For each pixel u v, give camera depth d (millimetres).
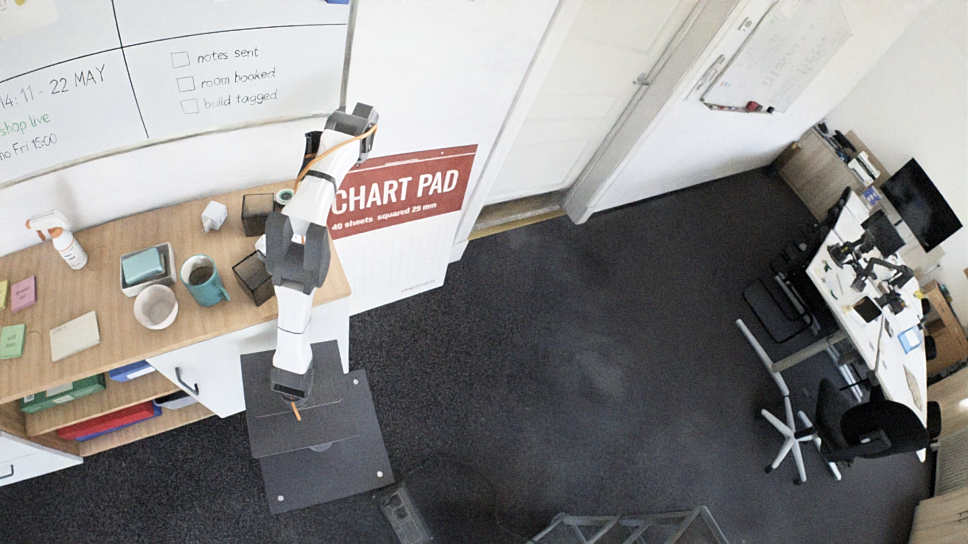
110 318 602
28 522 584
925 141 3394
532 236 2306
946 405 2856
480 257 2076
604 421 1760
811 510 1815
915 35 3045
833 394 1782
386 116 1016
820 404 1719
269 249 514
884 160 3974
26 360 454
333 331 1009
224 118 722
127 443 965
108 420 800
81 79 440
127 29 443
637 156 2157
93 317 575
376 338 1614
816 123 4524
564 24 1022
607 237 2557
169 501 933
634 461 1682
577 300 2144
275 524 1054
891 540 1845
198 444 1093
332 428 744
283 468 1169
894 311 2329
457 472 1405
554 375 1818
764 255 3340
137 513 851
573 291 2172
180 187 794
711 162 3110
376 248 1421
